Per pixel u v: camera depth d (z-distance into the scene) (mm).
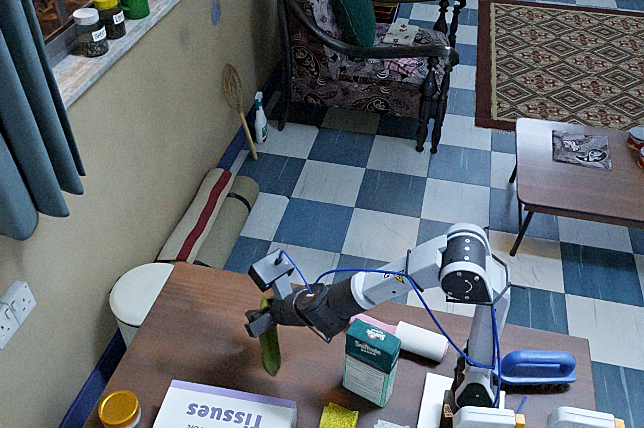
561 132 2487
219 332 1210
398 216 2594
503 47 3821
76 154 1272
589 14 4229
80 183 1251
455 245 790
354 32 2761
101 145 1707
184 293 1287
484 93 3379
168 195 2221
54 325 1623
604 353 2066
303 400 1096
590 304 2231
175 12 2026
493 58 3702
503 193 2718
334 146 2984
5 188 1070
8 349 1445
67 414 1763
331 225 2547
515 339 1203
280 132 3074
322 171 2830
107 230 1821
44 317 1571
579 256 2420
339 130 3092
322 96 2858
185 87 2210
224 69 2545
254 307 1260
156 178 2097
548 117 3200
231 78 2603
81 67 1582
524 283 2307
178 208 2335
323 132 3077
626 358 2051
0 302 1376
